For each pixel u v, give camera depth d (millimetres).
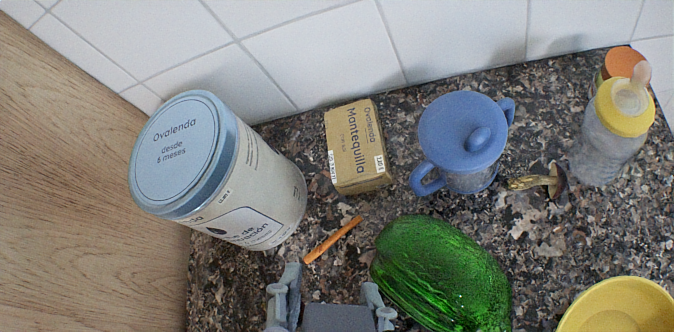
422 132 319
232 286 432
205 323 426
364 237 396
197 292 447
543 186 343
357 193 417
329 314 157
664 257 265
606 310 265
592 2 309
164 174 313
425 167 321
